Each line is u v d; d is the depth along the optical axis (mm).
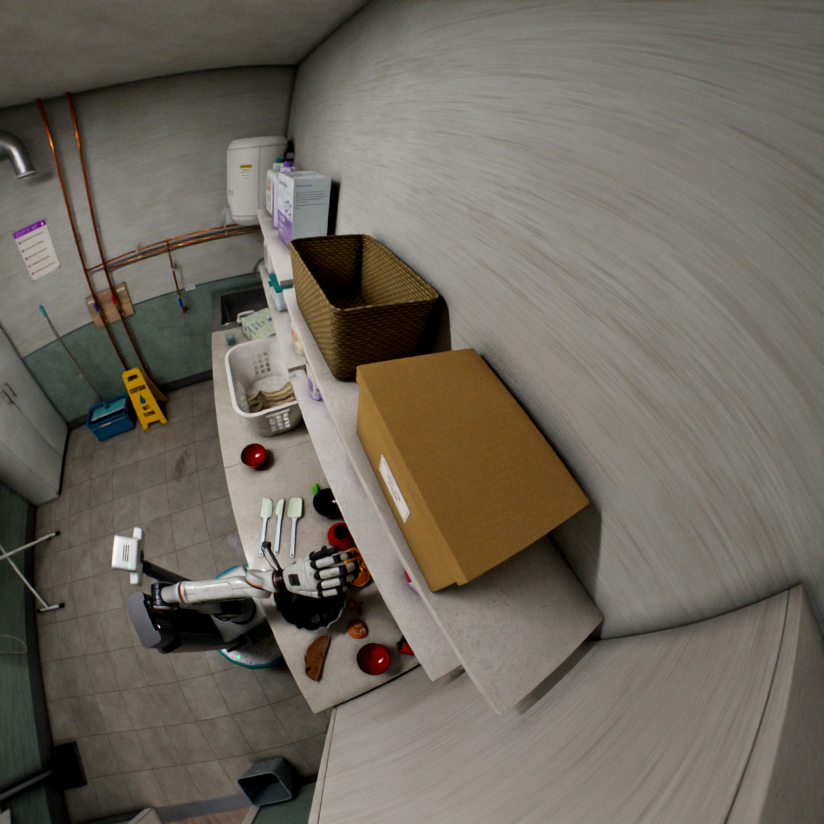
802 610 93
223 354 1565
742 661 116
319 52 598
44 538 970
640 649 282
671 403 253
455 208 427
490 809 127
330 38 491
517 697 297
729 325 177
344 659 851
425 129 399
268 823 405
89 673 678
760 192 93
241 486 1144
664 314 232
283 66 815
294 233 829
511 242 365
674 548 274
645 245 221
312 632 883
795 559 129
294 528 1097
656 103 121
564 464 408
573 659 387
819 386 105
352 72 491
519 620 371
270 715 1118
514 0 117
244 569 1221
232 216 1316
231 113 937
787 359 131
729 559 207
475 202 387
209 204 1384
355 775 264
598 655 347
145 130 654
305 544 1079
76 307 1125
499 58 210
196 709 949
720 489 217
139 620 551
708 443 224
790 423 139
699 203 152
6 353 683
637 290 249
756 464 177
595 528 381
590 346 321
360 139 592
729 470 206
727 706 88
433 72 308
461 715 391
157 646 545
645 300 245
